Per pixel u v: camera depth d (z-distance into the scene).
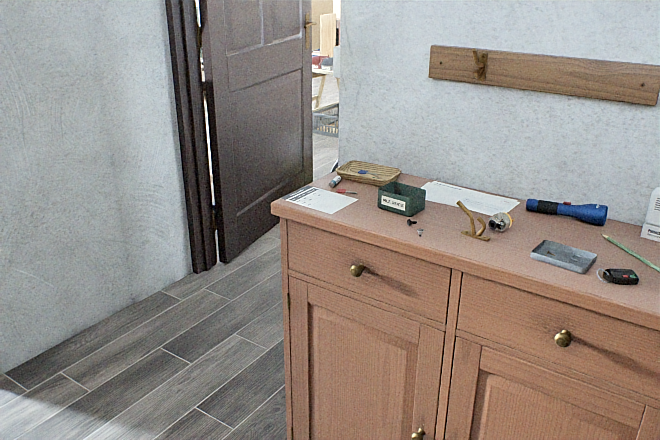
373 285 1.278
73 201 2.173
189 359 2.182
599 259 1.102
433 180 1.479
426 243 1.160
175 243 2.635
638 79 1.141
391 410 1.377
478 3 1.283
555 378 1.101
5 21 1.827
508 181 1.383
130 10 2.169
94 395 2.004
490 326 1.143
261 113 2.886
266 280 2.705
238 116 2.705
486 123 1.364
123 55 2.192
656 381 0.993
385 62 1.461
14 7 1.839
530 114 1.303
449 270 1.154
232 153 2.710
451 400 1.261
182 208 2.621
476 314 1.152
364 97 1.527
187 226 2.673
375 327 1.316
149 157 2.402
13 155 1.948
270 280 2.706
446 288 1.172
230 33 2.539
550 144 1.301
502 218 1.194
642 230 1.184
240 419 1.904
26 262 2.077
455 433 1.286
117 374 2.103
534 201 1.291
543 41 1.237
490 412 1.215
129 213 2.386
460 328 1.185
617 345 1.010
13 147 1.942
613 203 1.265
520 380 1.146
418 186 1.441
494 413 1.210
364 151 1.587
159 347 2.249
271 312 2.467
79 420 1.897
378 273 1.258
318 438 1.568
